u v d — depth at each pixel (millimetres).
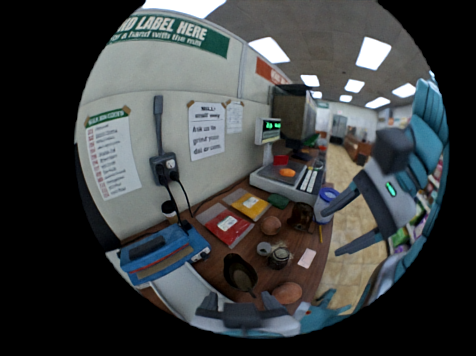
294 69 3112
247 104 655
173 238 170
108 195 99
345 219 1263
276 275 197
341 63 1922
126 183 180
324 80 3470
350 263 559
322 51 1712
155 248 114
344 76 2579
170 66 251
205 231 332
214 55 387
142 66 157
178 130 350
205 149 474
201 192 490
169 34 170
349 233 993
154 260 88
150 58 168
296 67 2930
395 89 1492
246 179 748
